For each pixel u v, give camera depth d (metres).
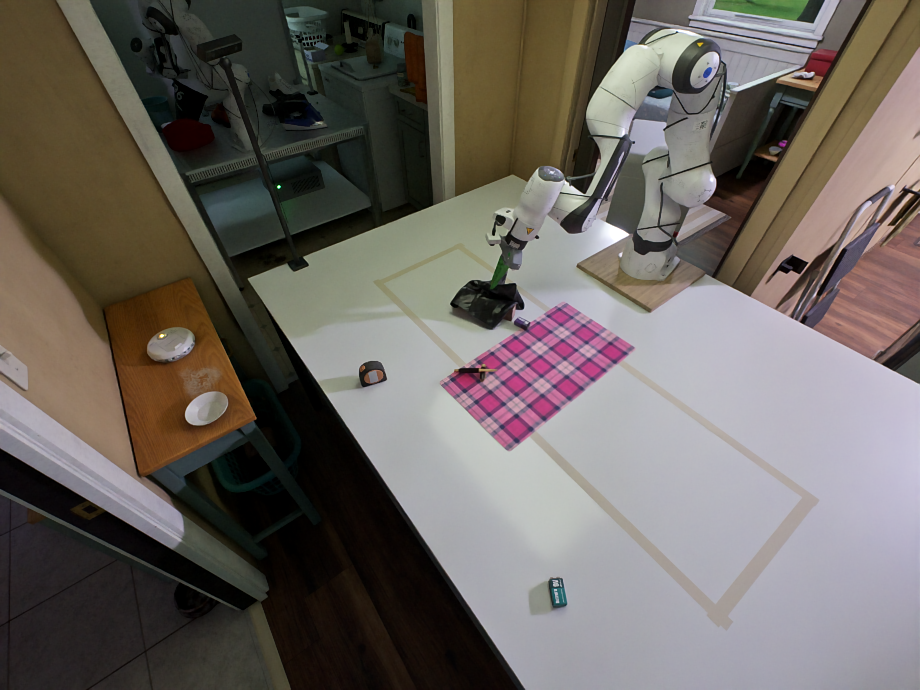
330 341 1.271
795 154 1.172
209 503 1.247
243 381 1.883
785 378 1.142
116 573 1.587
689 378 1.149
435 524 0.896
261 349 1.907
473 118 1.851
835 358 1.187
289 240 1.449
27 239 1.118
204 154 2.281
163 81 2.671
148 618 1.485
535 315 1.331
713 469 0.968
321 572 1.576
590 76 1.664
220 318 1.711
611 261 1.489
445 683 1.347
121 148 1.207
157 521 0.979
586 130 2.336
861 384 1.124
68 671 1.387
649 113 3.527
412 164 2.962
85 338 1.144
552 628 0.765
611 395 1.115
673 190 1.168
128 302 1.435
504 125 1.976
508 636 0.758
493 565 0.839
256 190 3.159
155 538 0.991
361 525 1.691
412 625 1.456
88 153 1.171
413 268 1.511
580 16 1.498
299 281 1.473
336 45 3.135
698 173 1.111
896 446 0.998
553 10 1.587
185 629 1.461
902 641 0.742
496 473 0.972
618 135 0.984
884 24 0.937
